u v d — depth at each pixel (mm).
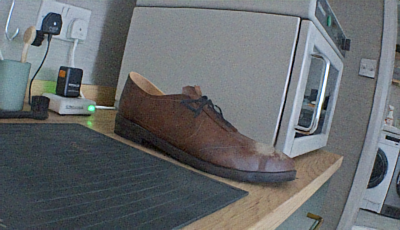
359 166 1317
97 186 265
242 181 389
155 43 629
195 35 575
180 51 593
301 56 466
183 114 426
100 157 349
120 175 308
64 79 564
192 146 407
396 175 2666
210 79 556
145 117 459
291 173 388
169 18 611
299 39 468
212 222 253
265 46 499
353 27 1348
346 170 1369
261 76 502
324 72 460
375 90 1282
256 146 401
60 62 670
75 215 201
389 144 2726
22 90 484
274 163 386
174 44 602
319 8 478
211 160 393
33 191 215
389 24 1224
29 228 163
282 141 482
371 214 2737
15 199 192
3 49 532
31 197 205
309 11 457
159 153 441
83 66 729
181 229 229
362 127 1332
